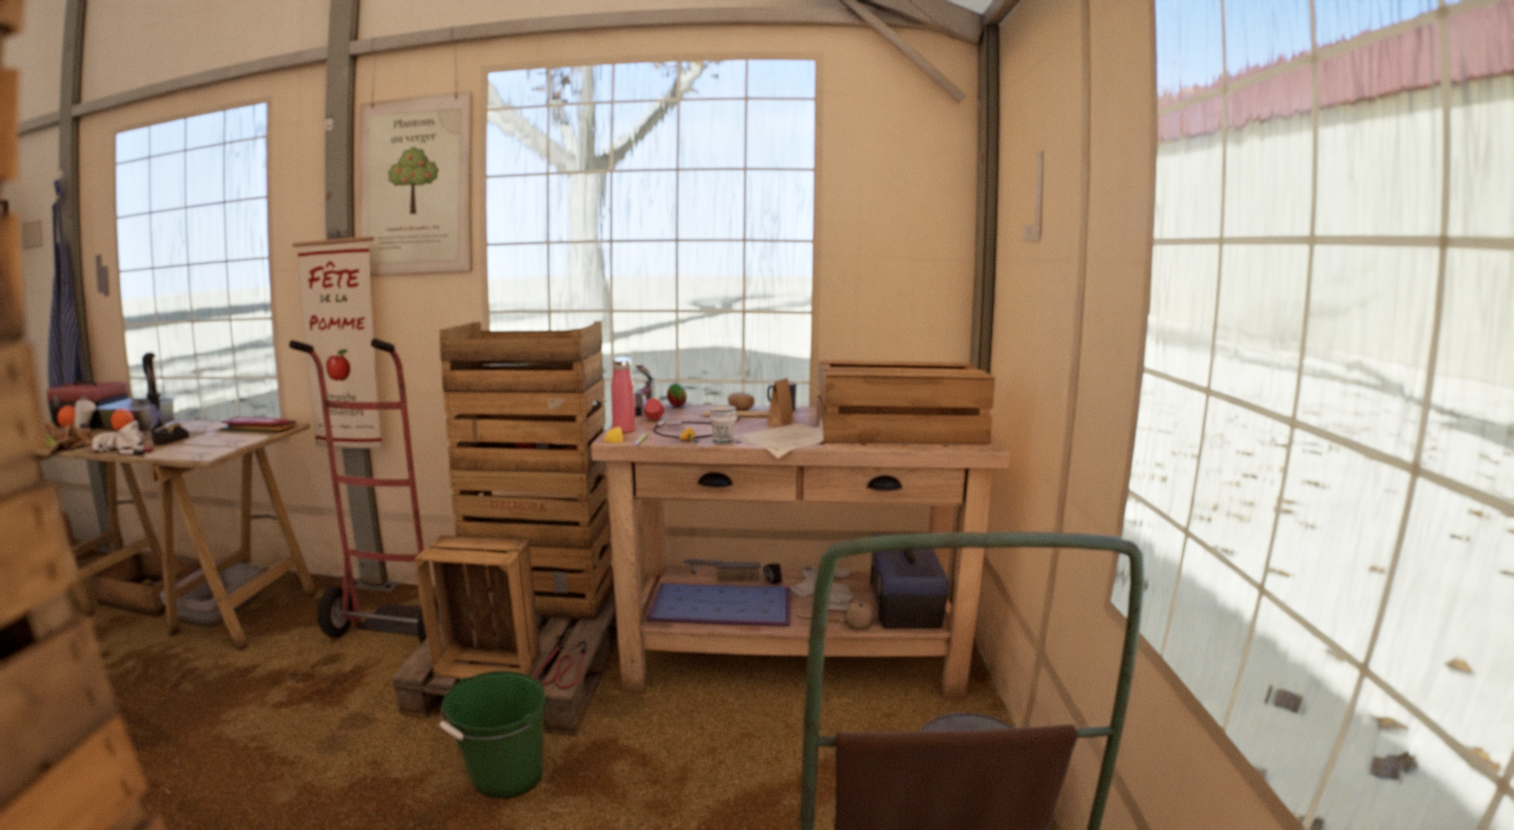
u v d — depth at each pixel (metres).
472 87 2.510
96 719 0.359
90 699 0.356
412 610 2.708
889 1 2.319
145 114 2.529
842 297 2.646
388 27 2.463
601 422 2.556
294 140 2.559
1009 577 2.271
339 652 2.347
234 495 2.898
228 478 2.882
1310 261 0.849
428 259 2.634
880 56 2.451
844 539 2.842
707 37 2.454
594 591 2.452
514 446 2.644
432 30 2.412
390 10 2.447
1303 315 0.871
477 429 2.327
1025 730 1.165
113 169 2.583
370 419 2.714
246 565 2.705
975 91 2.462
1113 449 1.526
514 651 2.210
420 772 1.781
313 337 2.645
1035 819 1.185
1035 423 2.071
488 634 2.204
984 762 1.163
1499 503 0.524
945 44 2.430
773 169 2.549
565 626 2.405
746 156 2.543
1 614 0.292
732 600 2.398
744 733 2.073
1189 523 1.189
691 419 2.373
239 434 2.443
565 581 2.437
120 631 2.235
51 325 2.590
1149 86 1.299
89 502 2.958
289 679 2.134
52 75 2.489
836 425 2.083
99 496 2.886
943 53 2.439
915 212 2.572
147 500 2.931
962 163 2.523
